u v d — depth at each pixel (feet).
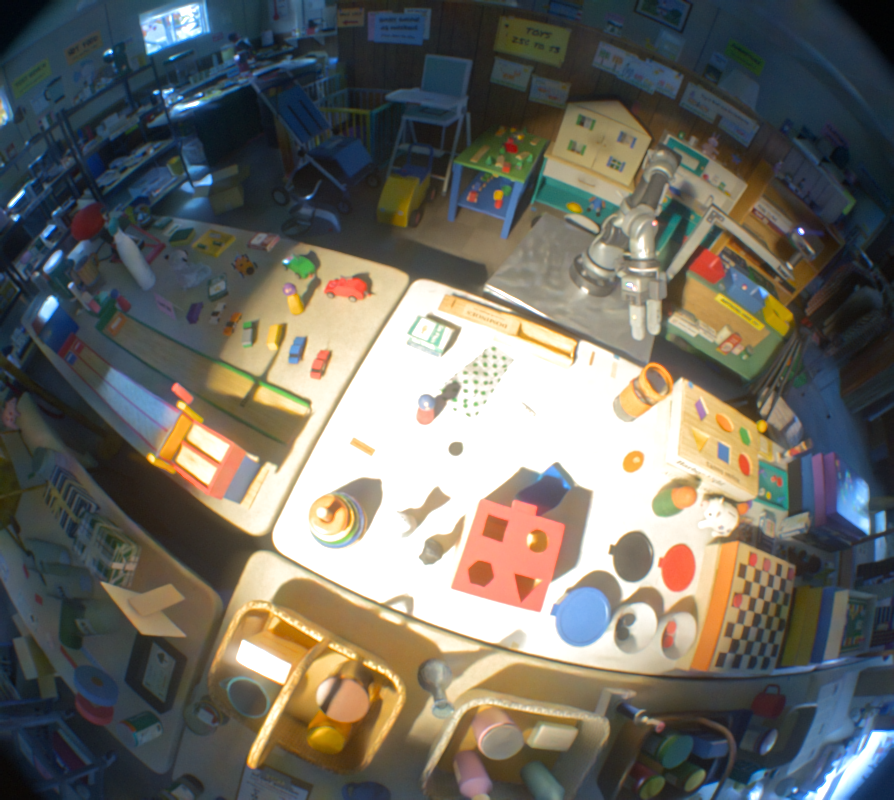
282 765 1.265
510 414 2.507
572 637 1.694
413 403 2.473
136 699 1.215
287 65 6.704
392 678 1.420
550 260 3.631
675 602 1.969
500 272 3.445
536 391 2.610
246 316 2.676
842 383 4.862
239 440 2.222
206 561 3.797
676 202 6.158
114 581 1.458
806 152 3.411
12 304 3.307
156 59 6.236
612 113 5.089
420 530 2.107
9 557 1.280
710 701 1.558
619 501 2.291
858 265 4.117
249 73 6.975
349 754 1.289
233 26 8.247
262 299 2.766
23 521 1.509
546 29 4.372
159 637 1.483
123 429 2.116
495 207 6.833
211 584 2.965
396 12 4.745
